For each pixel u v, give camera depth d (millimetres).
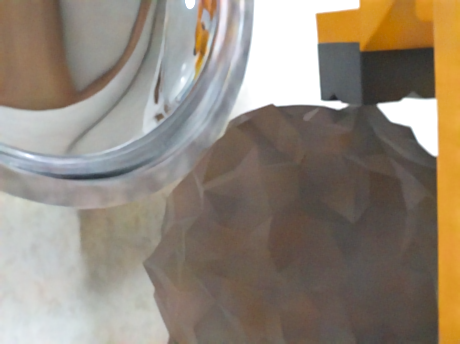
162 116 226
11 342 203
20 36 199
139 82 229
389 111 395
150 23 237
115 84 223
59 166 195
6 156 184
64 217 222
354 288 111
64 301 219
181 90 233
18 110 196
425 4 98
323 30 128
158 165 203
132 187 194
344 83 124
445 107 85
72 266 223
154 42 237
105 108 218
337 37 124
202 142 218
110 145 211
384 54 119
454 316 87
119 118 219
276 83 316
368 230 115
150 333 244
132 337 238
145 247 247
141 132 219
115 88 223
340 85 125
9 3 197
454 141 83
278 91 316
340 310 110
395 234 115
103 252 233
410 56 121
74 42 213
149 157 209
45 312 213
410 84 122
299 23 335
